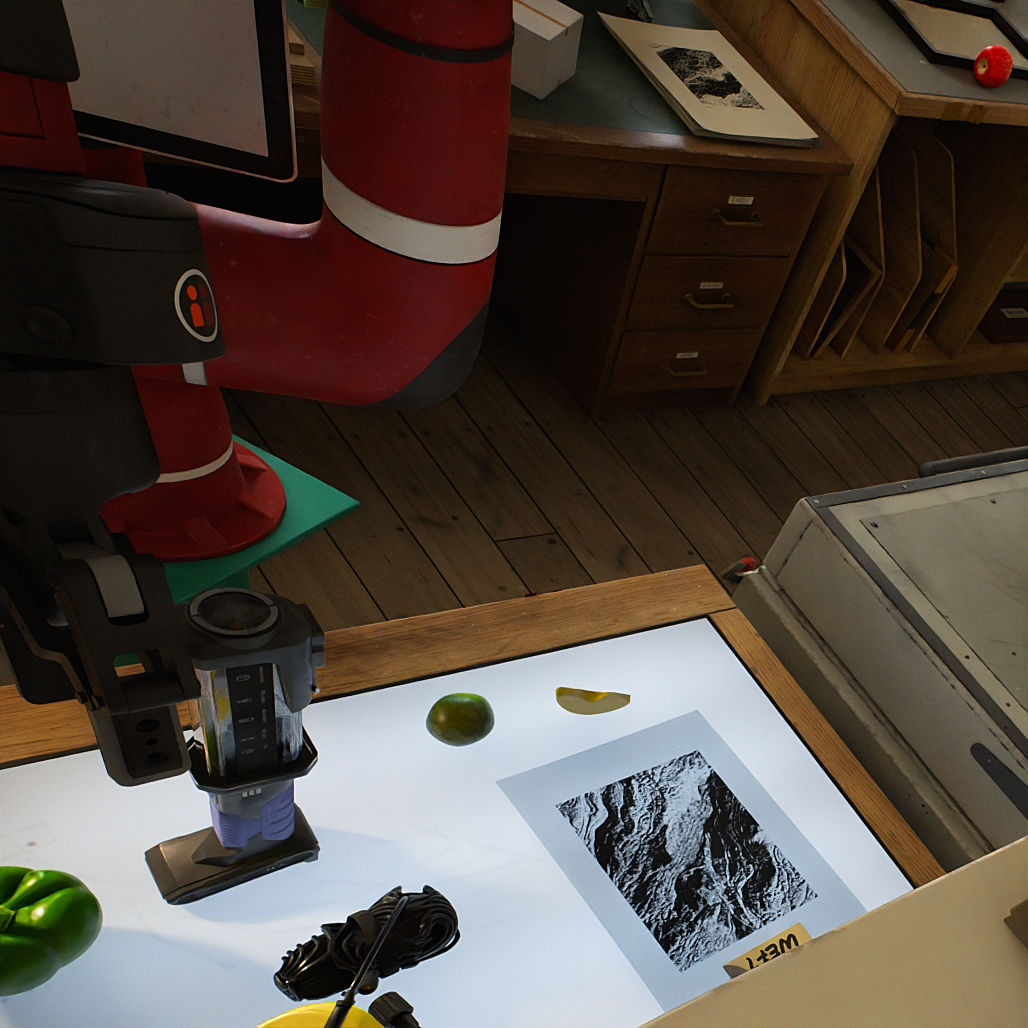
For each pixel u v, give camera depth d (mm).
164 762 381
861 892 948
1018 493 1221
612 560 2290
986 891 392
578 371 2513
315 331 760
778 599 1161
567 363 2539
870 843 986
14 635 417
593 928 836
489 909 816
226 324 738
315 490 1100
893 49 2246
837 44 2226
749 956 868
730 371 2650
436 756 880
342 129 669
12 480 331
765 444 2750
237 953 739
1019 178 2779
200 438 934
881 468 2877
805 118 2258
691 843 914
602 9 2185
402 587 2043
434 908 756
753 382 2825
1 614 411
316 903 776
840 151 2231
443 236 719
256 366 766
